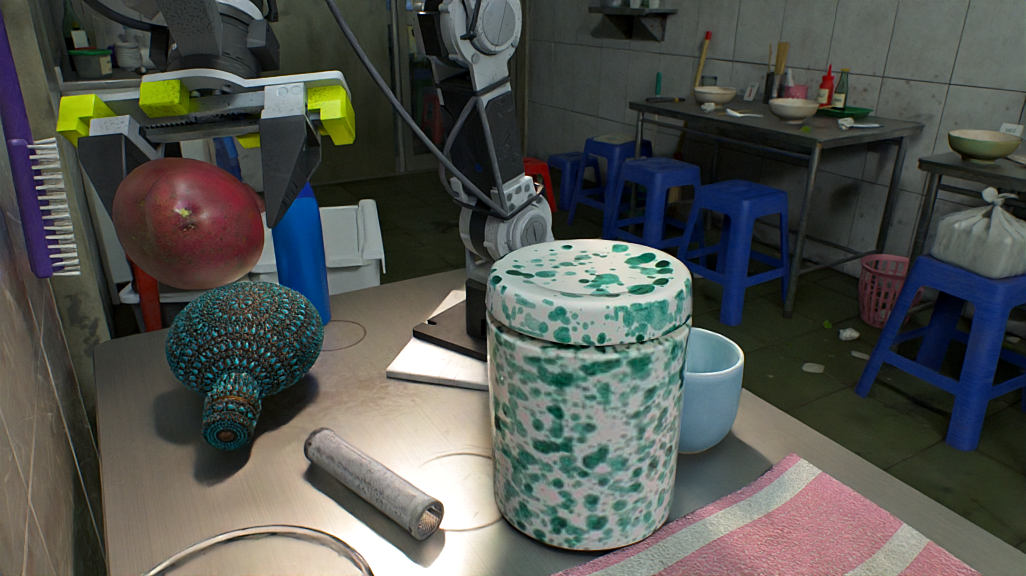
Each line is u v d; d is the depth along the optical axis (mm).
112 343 760
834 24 2768
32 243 586
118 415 631
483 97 597
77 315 1836
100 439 598
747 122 2526
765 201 2421
